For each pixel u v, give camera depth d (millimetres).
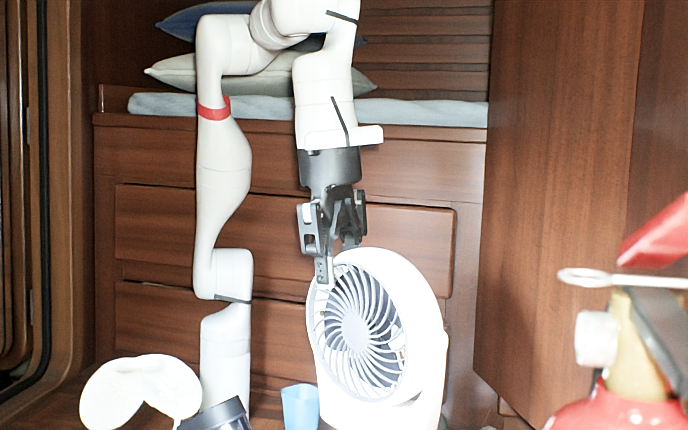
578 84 916
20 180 1533
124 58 1727
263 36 944
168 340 1562
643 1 783
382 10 2098
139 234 1558
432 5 2039
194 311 1531
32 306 1572
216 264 1287
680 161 581
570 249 931
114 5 1663
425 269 1348
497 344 1155
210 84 1114
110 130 1579
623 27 820
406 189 1365
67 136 1481
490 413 1356
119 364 1177
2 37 1492
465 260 1341
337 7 834
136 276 1597
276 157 1450
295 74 847
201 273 1273
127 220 1564
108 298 1629
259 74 1567
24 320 1572
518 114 1088
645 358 352
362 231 933
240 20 1105
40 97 1465
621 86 822
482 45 2004
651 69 687
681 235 307
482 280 1219
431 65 2066
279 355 1473
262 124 1443
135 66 1787
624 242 366
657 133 653
